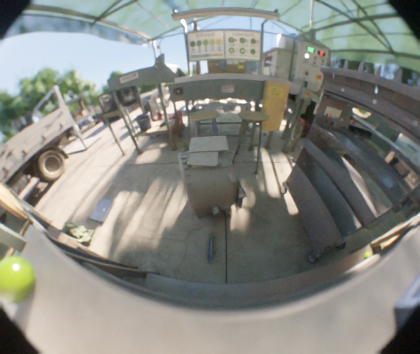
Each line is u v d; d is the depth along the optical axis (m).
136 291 0.174
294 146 1.550
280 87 0.956
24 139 0.689
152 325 0.053
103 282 0.083
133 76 0.980
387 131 1.019
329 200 0.584
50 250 0.080
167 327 0.054
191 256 0.746
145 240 0.828
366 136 1.120
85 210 1.011
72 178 1.486
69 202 1.086
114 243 0.782
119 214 1.000
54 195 1.177
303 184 0.754
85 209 1.022
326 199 0.594
